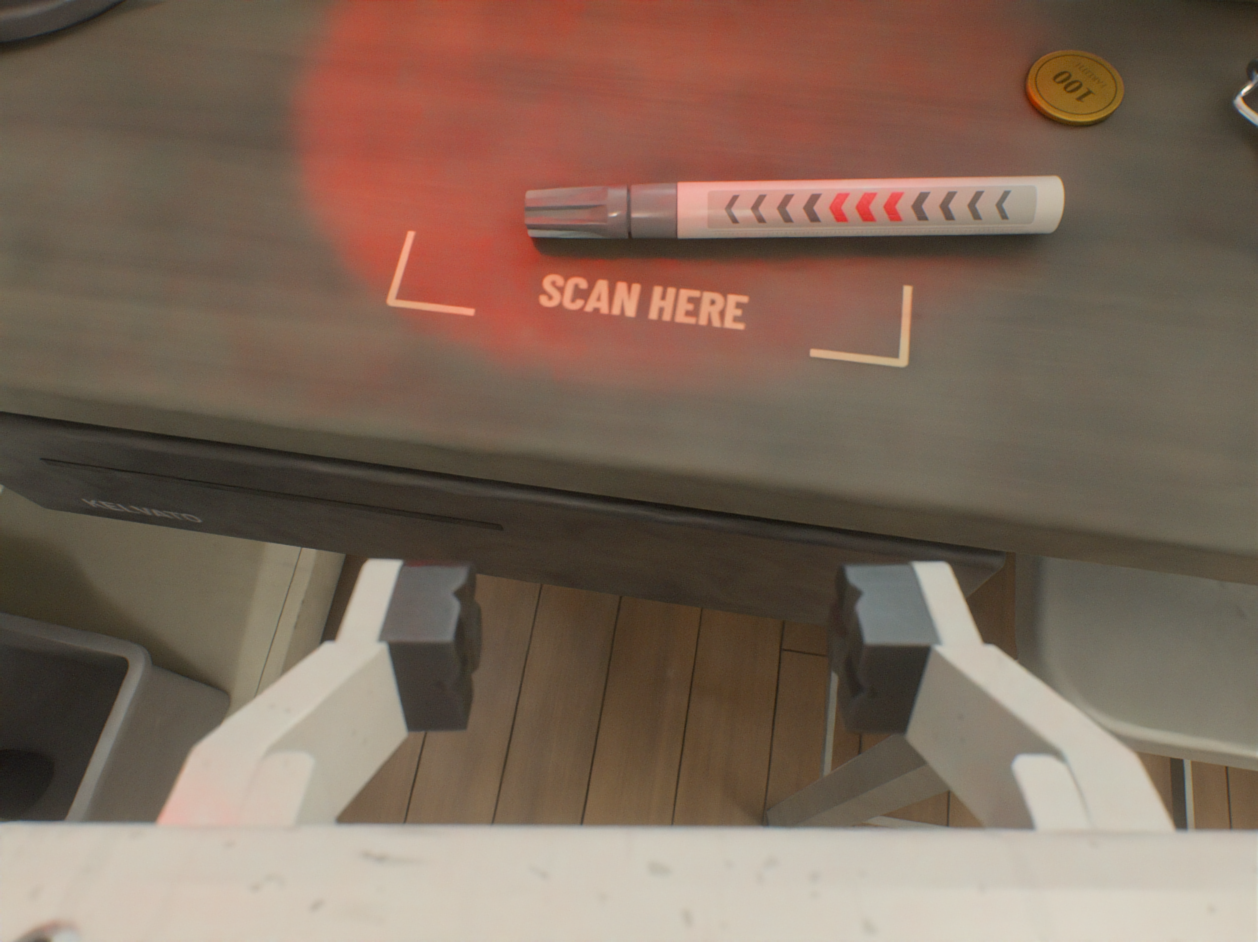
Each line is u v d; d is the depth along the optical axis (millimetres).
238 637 900
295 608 908
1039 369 237
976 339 242
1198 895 77
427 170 272
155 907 77
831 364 241
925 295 247
